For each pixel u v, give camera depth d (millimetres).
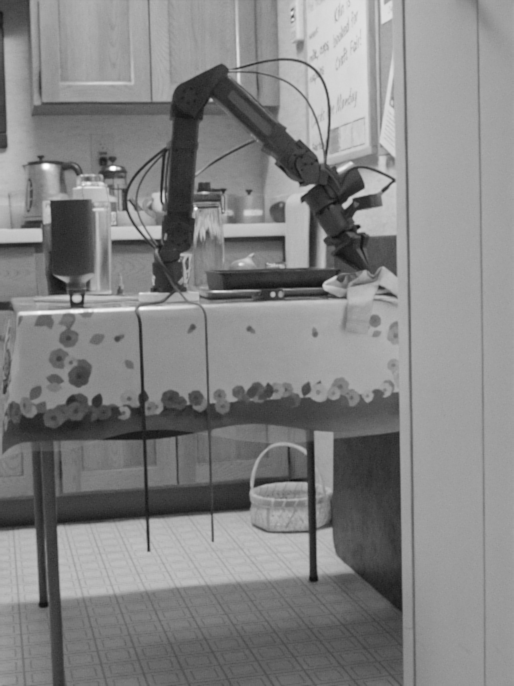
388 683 2127
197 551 3110
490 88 1427
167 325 1954
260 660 2267
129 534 3318
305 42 3369
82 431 1926
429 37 1615
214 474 3491
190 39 3673
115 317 1932
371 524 2726
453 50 1534
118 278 2410
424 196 1663
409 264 1743
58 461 3398
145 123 3969
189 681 2165
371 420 2050
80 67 3597
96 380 1929
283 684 2137
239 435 3510
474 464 1531
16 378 1896
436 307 1638
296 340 2010
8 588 2804
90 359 1926
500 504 1455
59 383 1915
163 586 2791
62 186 3666
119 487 3425
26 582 2853
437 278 1629
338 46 3072
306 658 2271
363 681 2140
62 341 1914
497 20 1397
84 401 1925
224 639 2396
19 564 3022
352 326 2020
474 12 1462
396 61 1744
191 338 1964
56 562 1971
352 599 2646
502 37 1386
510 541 1430
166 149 2140
